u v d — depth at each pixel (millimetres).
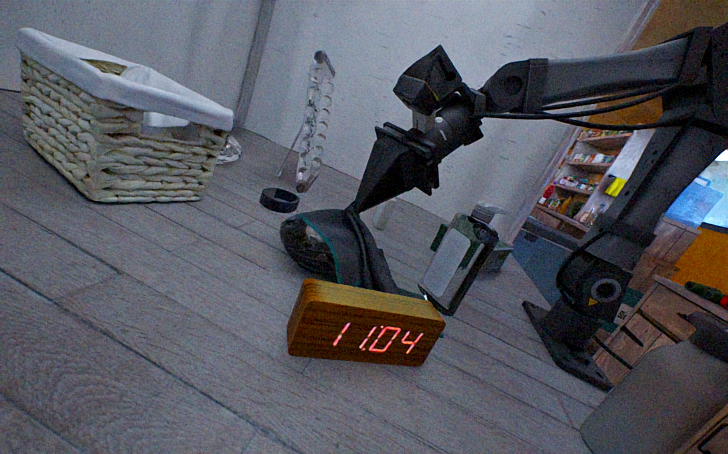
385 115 1072
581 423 319
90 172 325
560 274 477
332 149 1151
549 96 383
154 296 253
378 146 400
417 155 404
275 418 199
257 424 191
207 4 879
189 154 400
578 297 445
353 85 1080
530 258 1832
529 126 970
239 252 366
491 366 351
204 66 959
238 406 197
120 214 342
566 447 278
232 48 1031
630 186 421
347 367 264
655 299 1489
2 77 559
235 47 1041
